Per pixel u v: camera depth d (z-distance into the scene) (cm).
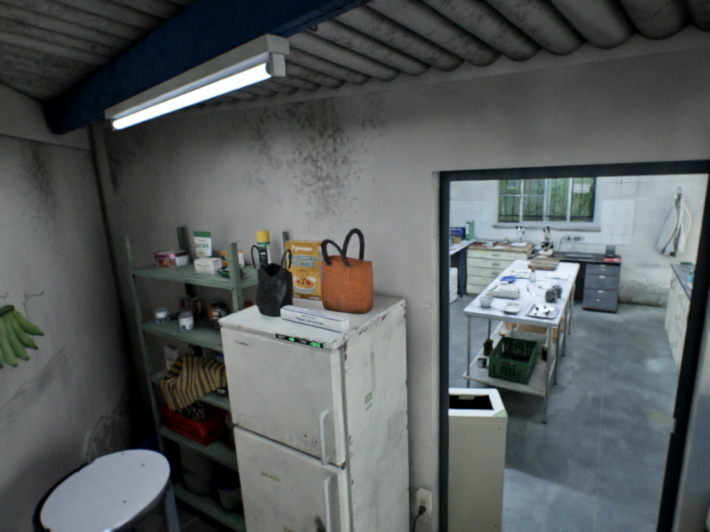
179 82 120.7
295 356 147.7
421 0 110.9
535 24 115.6
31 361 194.6
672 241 558.6
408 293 187.9
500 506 231.3
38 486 189.7
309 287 186.3
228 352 167.8
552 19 115.8
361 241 172.7
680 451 152.7
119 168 287.0
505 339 397.2
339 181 194.2
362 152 184.5
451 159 164.3
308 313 155.0
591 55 133.2
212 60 105.9
